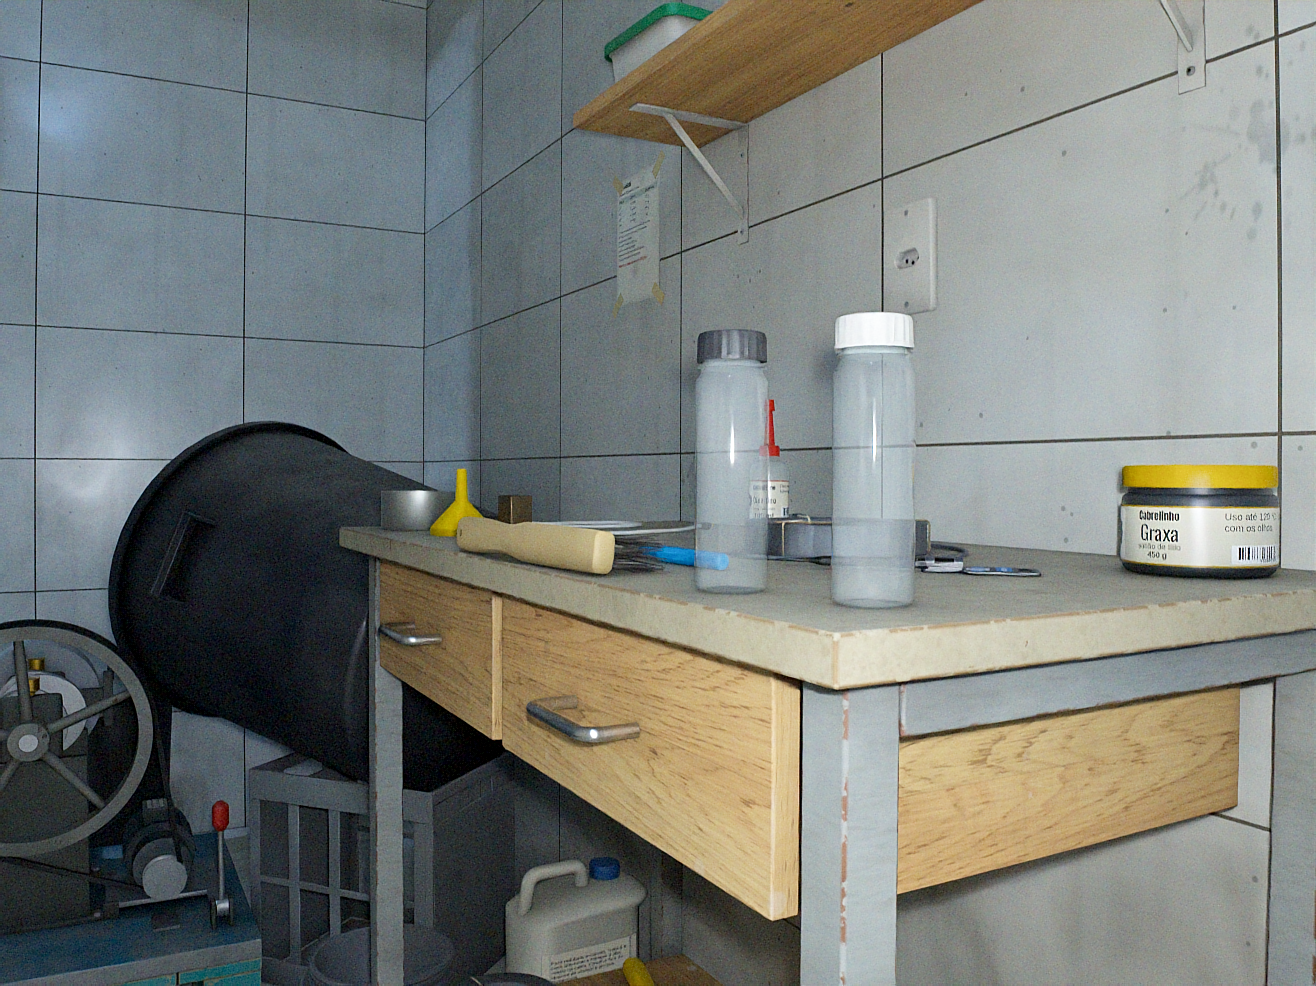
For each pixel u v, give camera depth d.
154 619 1.795
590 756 0.735
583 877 1.592
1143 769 0.681
